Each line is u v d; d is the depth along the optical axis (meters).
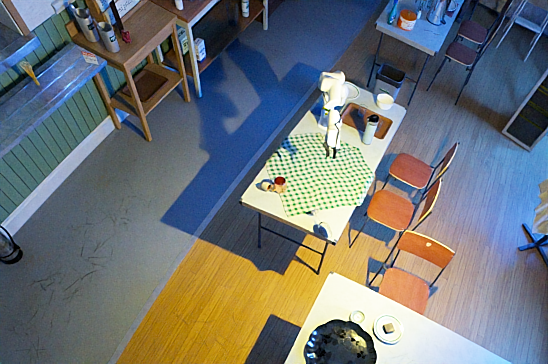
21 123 2.232
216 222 3.119
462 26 4.017
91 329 2.680
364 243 3.276
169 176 3.204
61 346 2.604
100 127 3.136
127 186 3.110
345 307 2.222
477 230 3.560
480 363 2.254
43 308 2.666
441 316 3.172
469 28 4.024
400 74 3.565
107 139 3.244
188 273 2.937
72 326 2.662
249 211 3.202
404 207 2.915
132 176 3.150
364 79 4.072
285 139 2.574
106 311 2.740
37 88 2.339
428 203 2.633
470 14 4.924
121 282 2.829
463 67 4.496
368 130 2.544
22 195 2.736
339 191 2.492
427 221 3.480
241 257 3.049
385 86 3.551
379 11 4.602
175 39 2.943
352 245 3.249
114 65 2.634
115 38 2.521
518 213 3.756
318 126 2.671
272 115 3.635
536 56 4.854
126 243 2.937
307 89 3.855
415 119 3.969
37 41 2.350
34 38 2.330
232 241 3.084
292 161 2.519
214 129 3.461
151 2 2.810
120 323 2.730
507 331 3.244
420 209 3.515
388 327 2.189
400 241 2.481
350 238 3.269
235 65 3.822
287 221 2.358
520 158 4.075
